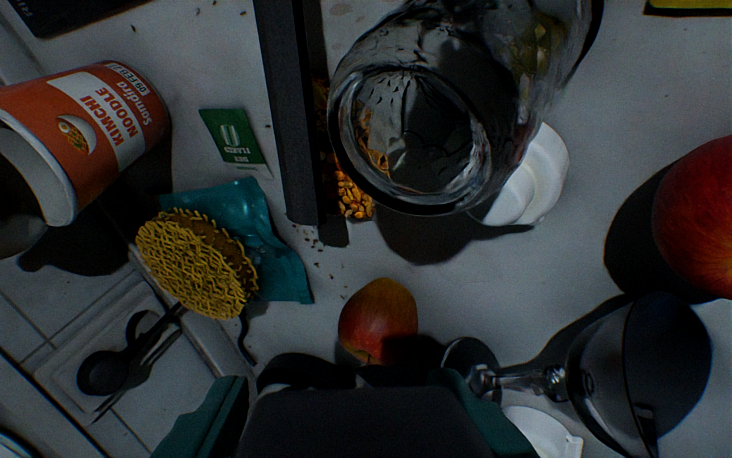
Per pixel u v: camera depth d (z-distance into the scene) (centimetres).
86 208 48.6
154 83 39.6
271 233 41.6
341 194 35.2
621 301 32.0
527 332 37.4
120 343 49.3
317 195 28.3
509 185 25.4
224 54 34.6
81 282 48.2
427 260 37.6
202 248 40.8
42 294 45.6
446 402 7.6
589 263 31.4
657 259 29.2
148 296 51.6
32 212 37.2
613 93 25.0
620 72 24.3
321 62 31.5
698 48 22.5
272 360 57.0
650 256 29.3
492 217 26.8
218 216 42.2
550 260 32.6
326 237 41.3
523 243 32.7
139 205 51.3
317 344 52.2
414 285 40.0
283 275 45.3
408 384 42.0
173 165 44.9
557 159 26.2
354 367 51.6
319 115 32.0
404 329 37.2
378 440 6.4
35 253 45.2
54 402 46.4
